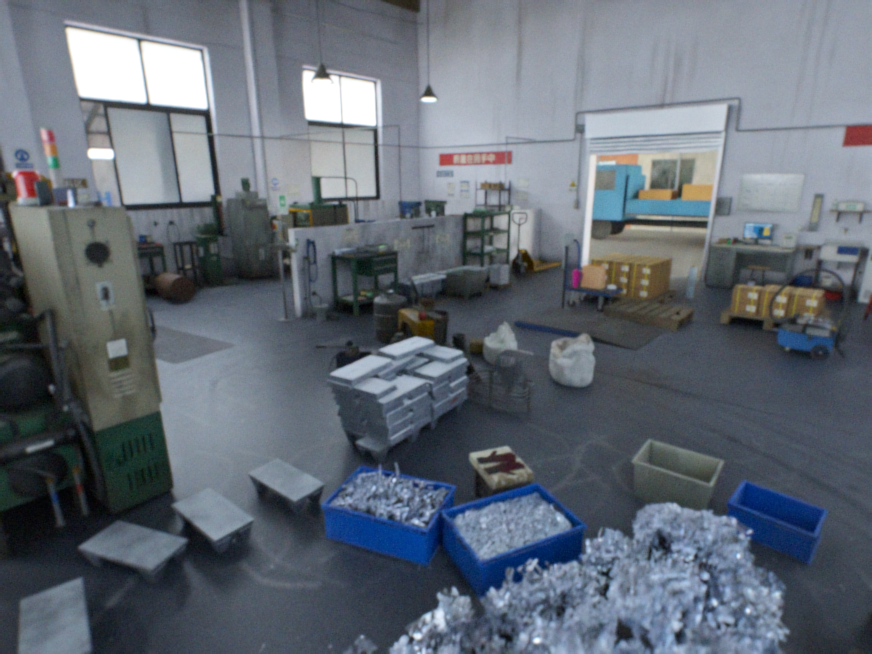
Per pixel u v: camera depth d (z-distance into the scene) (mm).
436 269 9068
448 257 9258
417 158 13341
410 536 2517
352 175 12078
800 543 2537
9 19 6819
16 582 2431
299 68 10367
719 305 7698
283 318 7001
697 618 1695
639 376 4944
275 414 4162
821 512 2687
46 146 2938
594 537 2727
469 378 4698
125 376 2808
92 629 2176
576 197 10768
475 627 1987
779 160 8386
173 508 2975
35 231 2626
